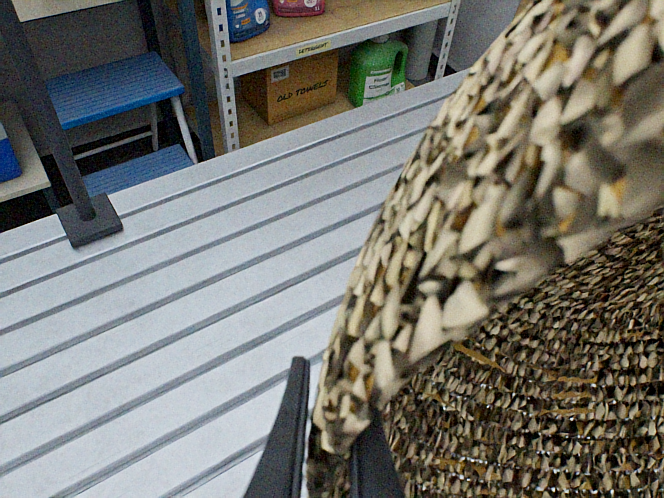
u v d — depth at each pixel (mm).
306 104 1877
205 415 515
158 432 500
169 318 578
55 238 641
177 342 560
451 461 256
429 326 78
